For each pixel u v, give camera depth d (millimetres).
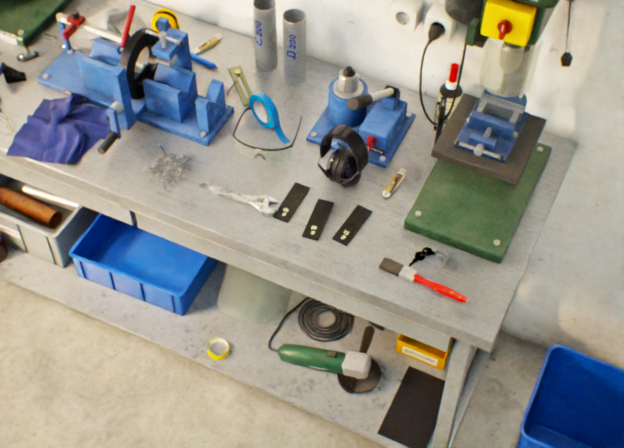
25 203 3179
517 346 3108
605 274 2734
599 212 2575
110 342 3108
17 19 2666
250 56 2628
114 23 2696
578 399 2759
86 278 3055
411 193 2319
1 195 3206
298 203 2290
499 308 2110
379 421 2758
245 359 2883
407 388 2821
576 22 2195
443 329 2101
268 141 2426
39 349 3091
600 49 2217
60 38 2666
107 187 2325
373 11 2432
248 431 2912
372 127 2354
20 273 3081
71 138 2398
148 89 2394
